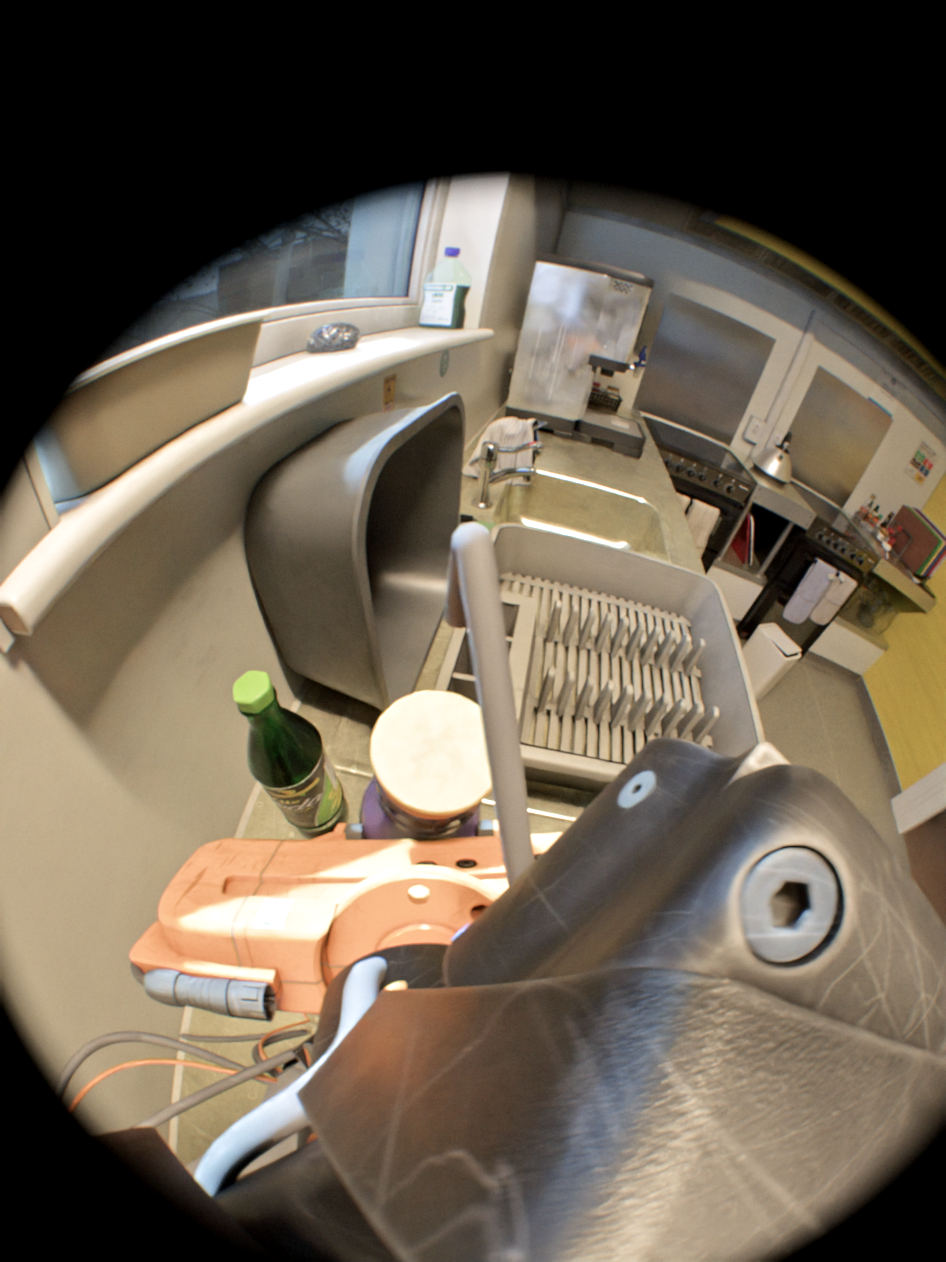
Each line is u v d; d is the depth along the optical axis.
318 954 0.104
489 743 0.073
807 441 1.559
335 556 0.279
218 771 0.344
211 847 0.144
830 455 1.568
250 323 0.134
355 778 0.455
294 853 0.150
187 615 0.251
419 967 0.079
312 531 0.269
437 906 0.117
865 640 2.012
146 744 0.234
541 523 1.075
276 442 0.275
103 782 0.191
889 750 1.923
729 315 1.105
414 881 0.114
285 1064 0.179
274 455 0.282
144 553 0.183
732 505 1.580
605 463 1.088
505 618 0.532
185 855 0.300
